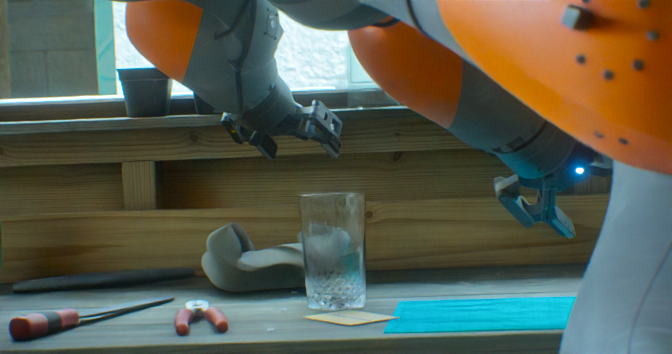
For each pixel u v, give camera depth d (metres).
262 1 1.837
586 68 0.899
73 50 7.359
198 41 1.832
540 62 0.921
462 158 2.261
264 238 2.191
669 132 0.899
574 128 0.946
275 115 1.998
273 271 2.005
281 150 2.202
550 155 1.548
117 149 2.213
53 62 7.363
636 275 0.981
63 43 7.357
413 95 1.450
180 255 2.198
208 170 2.279
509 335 1.599
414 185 2.266
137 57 4.045
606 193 2.170
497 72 0.970
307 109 2.021
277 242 2.190
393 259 2.184
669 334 0.937
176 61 1.849
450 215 2.177
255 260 1.959
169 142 2.209
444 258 2.180
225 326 1.672
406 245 2.182
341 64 4.021
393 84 1.443
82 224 2.202
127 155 2.213
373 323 1.703
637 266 0.987
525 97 0.962
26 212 2.295
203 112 2.160
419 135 2.191
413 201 2.179
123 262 2.202
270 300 1.921
